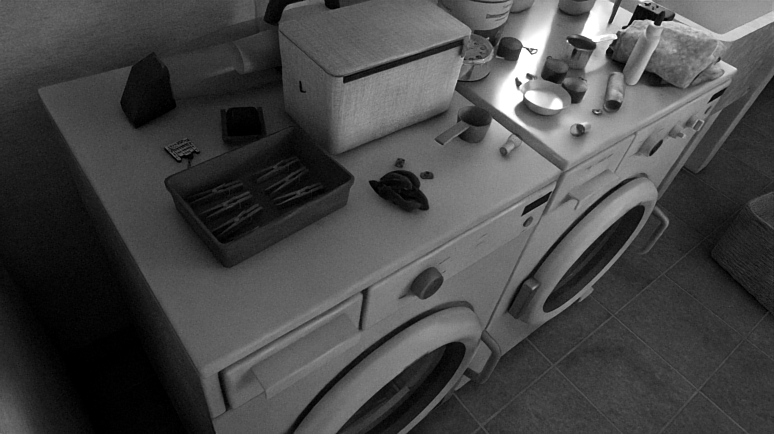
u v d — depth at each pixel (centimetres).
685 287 183.8
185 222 67.9
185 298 60.4
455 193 77.6
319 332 64.4
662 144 115.7
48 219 105.5
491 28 103.3
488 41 99.1
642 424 147.5
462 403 145.5
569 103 93.5
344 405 79.1
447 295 88.3
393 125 83.2
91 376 138.2
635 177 122.8
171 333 62.3
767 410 155.2
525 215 86.1
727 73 113.2
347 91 71.3
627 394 153.2
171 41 98.0
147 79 75.9
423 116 86.5
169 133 79.0
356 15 79.4
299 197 71.5
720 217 211.1
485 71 97.1
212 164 69.4
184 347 57.0
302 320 61.3
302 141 75.7
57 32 85.1
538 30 116.1
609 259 142.6
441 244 72.7
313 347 63.0
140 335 125.6
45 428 67.5
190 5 96.0
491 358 102.8
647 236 198.7
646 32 99.2
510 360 156.2
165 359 88.5
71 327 127.9
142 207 68.7
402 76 76.5
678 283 184.6
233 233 67.2
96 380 137.7
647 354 163.3
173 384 97.9
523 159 84.9
